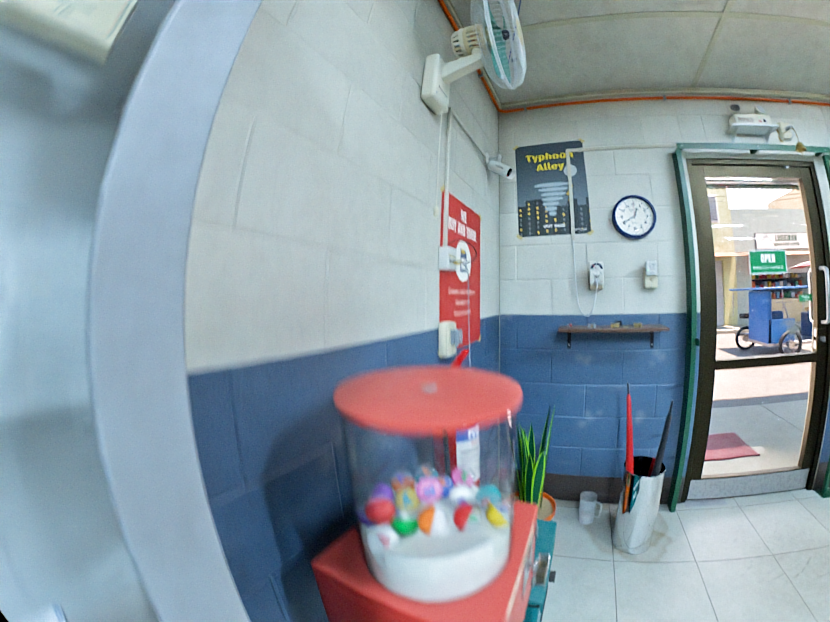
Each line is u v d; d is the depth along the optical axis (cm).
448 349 96.0
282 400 40.3
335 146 53.8
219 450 28.3
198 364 28.0
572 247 161.8
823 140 115.6
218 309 31.7
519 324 167.0
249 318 36.4
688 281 137.1
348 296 58.3
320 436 46.7
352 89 56.9
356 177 60.7
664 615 62.1
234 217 34.4
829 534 67.4
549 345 160.8
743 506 108.7
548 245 166.1
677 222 144.9
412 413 31.1
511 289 170.2
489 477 143.9
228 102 31.0
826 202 114.7
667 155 148.7
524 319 166.4
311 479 42.4
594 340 153.6
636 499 101.8
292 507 37.0
